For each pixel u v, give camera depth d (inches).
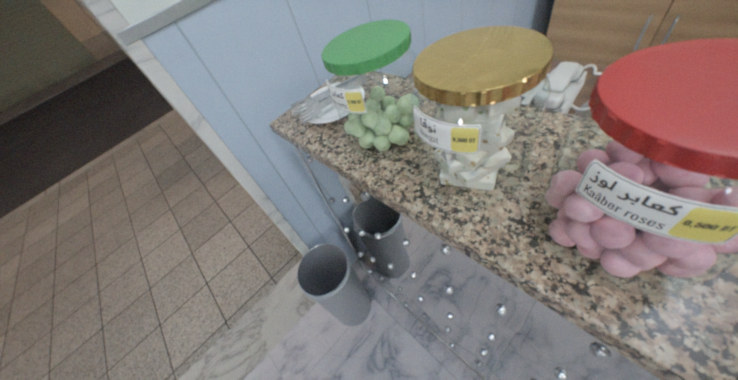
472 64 10.33
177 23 20.85
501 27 11.49
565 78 21.48
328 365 44.34
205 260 66.47
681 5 45.03
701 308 9.13
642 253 8.63
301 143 21.95
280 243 63.32
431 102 20.55
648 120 6.64
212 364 49.74
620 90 7.48
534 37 10.32
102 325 62.55
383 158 17.56
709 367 8.25
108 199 98.47
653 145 6.40
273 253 62.03
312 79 30.76
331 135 21.44
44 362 60.48
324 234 44.41
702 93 6.70
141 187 97.36
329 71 14.68
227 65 24.38
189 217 78.85
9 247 96.38
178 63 21.94
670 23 47.14
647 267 9.67
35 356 62.25
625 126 6.88
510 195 13.30
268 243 64.33
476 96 9.43
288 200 36.05
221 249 67.31
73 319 66.21
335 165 19.16
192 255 68.78
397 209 16.05
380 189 16.45
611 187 7.57
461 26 45.37
